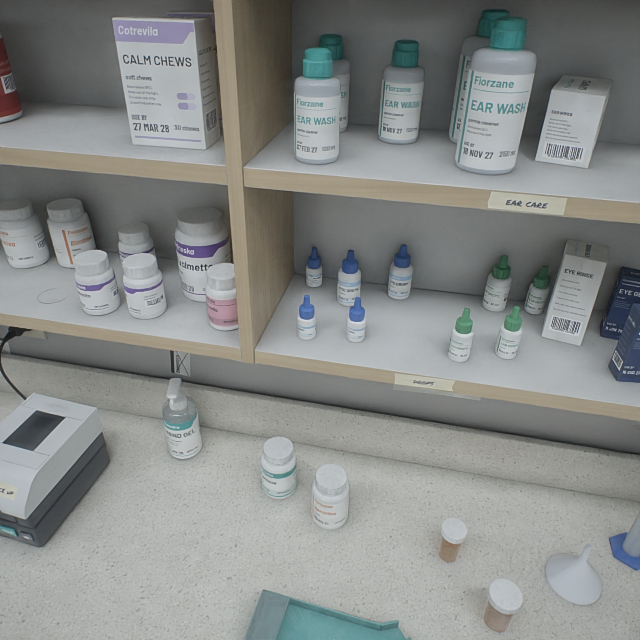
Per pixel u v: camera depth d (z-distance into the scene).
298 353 0.696
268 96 0.622
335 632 0.745
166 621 0.773
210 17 0.584
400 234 0.797
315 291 0.826
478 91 0.523
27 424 0.901
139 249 0.812
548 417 0.929
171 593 0.808
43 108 0.769
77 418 0.913
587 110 0.557
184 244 0.746
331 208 0.798
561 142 0.581
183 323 0.748
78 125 0.695
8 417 0.912
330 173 0.555
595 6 0.601
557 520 0.925
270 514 0.925
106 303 0.755
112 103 0.782
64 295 0.804
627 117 0.653
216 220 0.745
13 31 0.756
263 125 0.618
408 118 0.629
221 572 0.837
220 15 0.492
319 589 0.817
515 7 0.617
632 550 0.856
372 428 0.997
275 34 0.618
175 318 0.758
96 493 0.955
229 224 0.849
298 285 0.840
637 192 0.524
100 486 0.968
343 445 1.037
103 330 0.739
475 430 0.961
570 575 0.810
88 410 0.930
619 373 0.653
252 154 0.594
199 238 0.741
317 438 1.042
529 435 0.959
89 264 0.721
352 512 0.932
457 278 0.816
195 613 0.784
